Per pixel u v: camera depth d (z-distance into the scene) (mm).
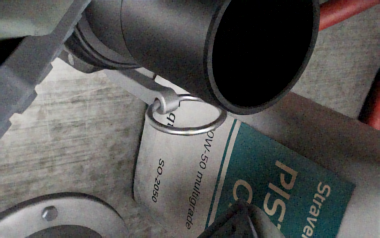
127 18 186
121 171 333
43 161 296
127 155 333
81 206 317
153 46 177
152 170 322
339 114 268
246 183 261
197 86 168
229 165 270
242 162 262
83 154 311
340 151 227
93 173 321
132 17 183
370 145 229
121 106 315
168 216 312
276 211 247
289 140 244
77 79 290
